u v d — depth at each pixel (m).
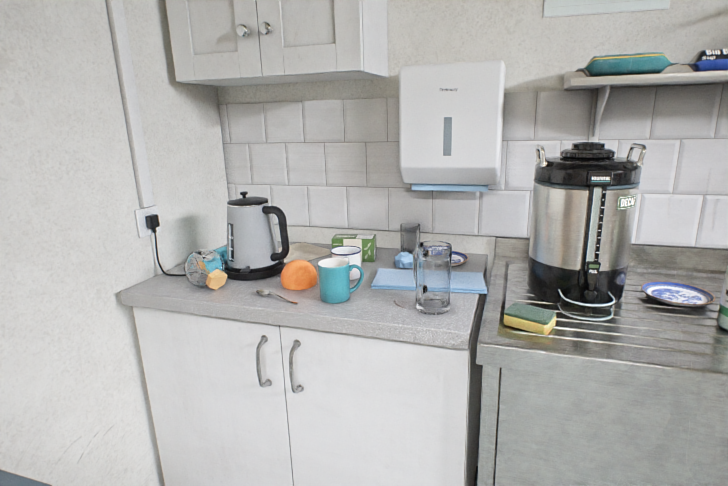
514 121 1.345
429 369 1.038
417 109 1.297
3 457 1.006
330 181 1.581
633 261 1.336
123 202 1.272
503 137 1.366
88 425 1.208
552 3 1.240
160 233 1.412
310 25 1.214
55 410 1.116
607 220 0.999
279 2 1.216
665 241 1.304
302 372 1.156
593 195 0.977
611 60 1.084
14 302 1.009
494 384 0.945
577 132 1.300
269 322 1.109
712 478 0.840
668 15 1.170
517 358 0.891
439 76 1.254
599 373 0.848
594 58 1.098
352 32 1.176
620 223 1.008
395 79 1.428
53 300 1.094
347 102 1.488
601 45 1.233
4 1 0.952
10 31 0.967
